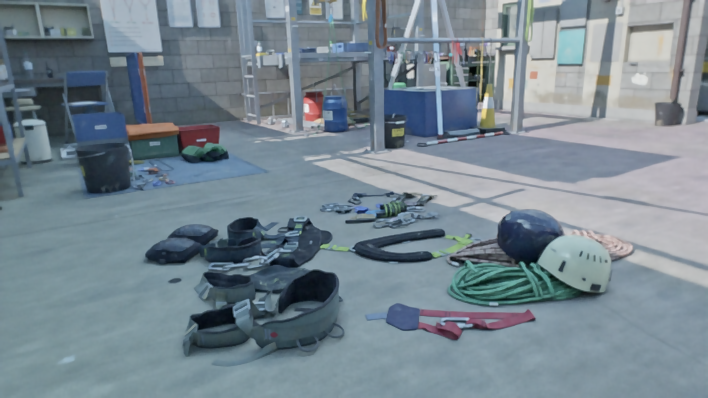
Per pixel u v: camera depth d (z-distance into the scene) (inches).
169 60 269.63
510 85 304.20
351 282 72.58
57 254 87.10
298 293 66.31
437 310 63.58
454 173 140.59
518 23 202.18
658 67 227.55
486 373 50.64
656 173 133.66
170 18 264.98
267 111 305.90
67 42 243.17
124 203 119.09
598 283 65.15
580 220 97.10
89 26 245.22
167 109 274.70
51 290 72.81
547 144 183.17
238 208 112.12
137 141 173.95
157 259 81.40
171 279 75.41
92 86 253.03
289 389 49.04
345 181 134.83
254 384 49.96
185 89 277.39
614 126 224.73
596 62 253.27
